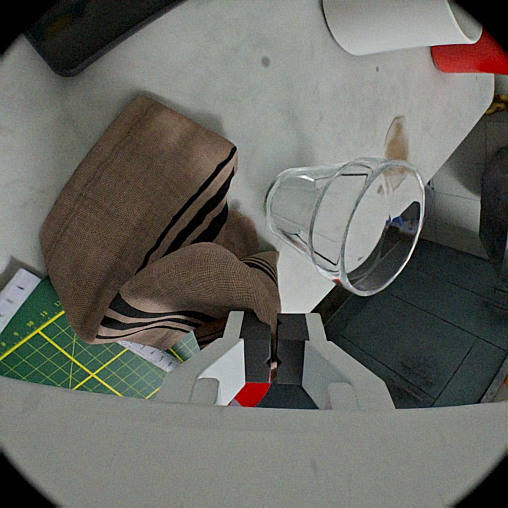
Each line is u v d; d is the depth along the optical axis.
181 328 0.177
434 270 1.505
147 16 0.126
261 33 0.171
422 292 1.452
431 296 1.412
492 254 1.015
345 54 0.213
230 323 0.089
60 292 0.143
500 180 0.844
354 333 1.474
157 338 0.180
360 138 0.254
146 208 0.161
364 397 0.059
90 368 0.178
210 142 0.165
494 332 1.143
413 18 0.146
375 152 0.272
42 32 0.104
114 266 0.156
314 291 0.290
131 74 0.140
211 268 0.105
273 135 0.202
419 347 1.269
